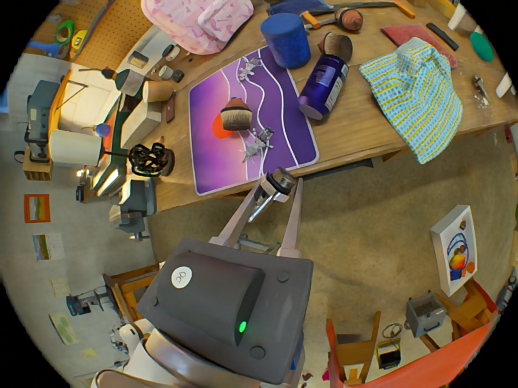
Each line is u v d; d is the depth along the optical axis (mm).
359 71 242
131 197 433
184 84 449
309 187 1156
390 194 912
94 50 298
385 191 928
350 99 254
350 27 218
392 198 904
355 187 1021
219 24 296
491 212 385
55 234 772
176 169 433
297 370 799
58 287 581
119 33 307
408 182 852
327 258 1078
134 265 1629
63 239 858
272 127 314
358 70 243
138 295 1506
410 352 575
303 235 1161
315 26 262
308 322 1090
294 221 132
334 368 491
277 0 308
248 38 354
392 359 538
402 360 584
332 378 615
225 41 352
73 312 497
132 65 532
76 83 390
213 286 60
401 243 853
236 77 357
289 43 224
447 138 165
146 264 1795
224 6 258
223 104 368
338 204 1067
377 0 179
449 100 144
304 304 63
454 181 655
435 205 742
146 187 483
